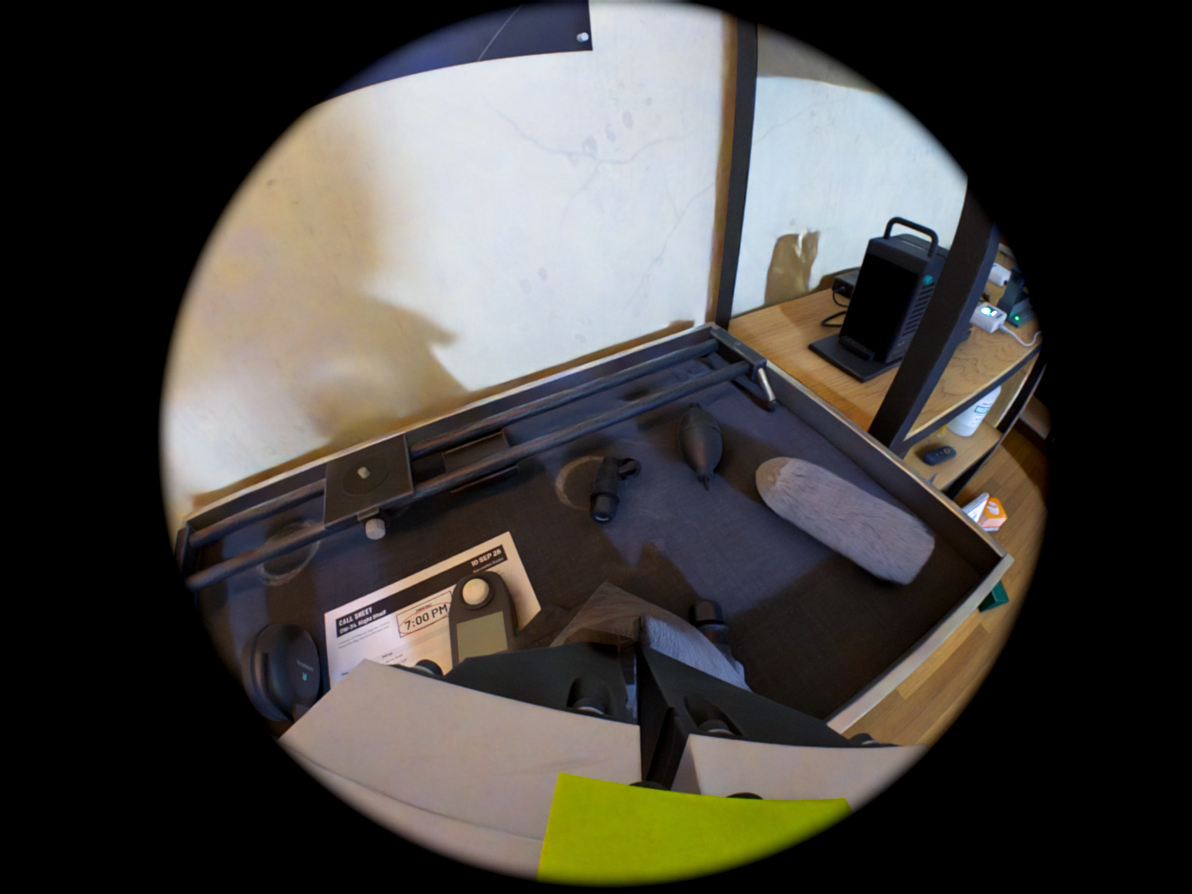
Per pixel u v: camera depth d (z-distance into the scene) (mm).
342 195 363
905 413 418
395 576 408
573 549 417
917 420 488
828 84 495
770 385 562
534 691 61
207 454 450
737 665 296
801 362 594
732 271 598
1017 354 579
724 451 498
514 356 581
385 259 423
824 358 591
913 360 387
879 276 506
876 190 677
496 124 385
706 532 419
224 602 388
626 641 99
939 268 460
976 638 1020
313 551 436
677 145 481
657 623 127
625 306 611
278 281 382
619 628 103
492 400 547
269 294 385
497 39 327
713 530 420
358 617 376
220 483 483
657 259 582
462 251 457
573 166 448
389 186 379
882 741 884
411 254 433
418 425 521
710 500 447
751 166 544
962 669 966
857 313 563
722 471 475
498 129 389
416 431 522
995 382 556
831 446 489
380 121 336
